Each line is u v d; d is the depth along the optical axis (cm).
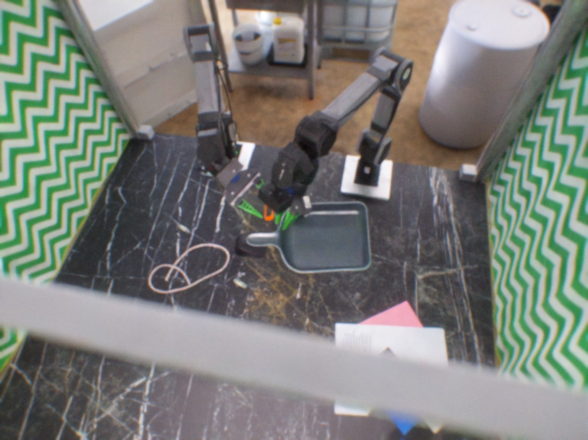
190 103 272.0
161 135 143.5
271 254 116.3
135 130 139.2
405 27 311.8
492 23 191.8
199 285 112.4
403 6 327.0
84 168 123.2
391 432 90.6
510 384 24.5
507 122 103.2
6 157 94.2
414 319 104.1
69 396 98.5
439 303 106.0
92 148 124.8
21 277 104.5
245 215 123.7
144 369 101.0
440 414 23.9
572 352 67.7
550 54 85.2
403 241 116.2
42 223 109.2
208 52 102.4
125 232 122.8
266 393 96.7
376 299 107.6
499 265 105.3
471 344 100.0
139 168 135.9
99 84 122.8
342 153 247.5
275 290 110.4
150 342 27.1
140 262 117.1
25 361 103.5
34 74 98.4
